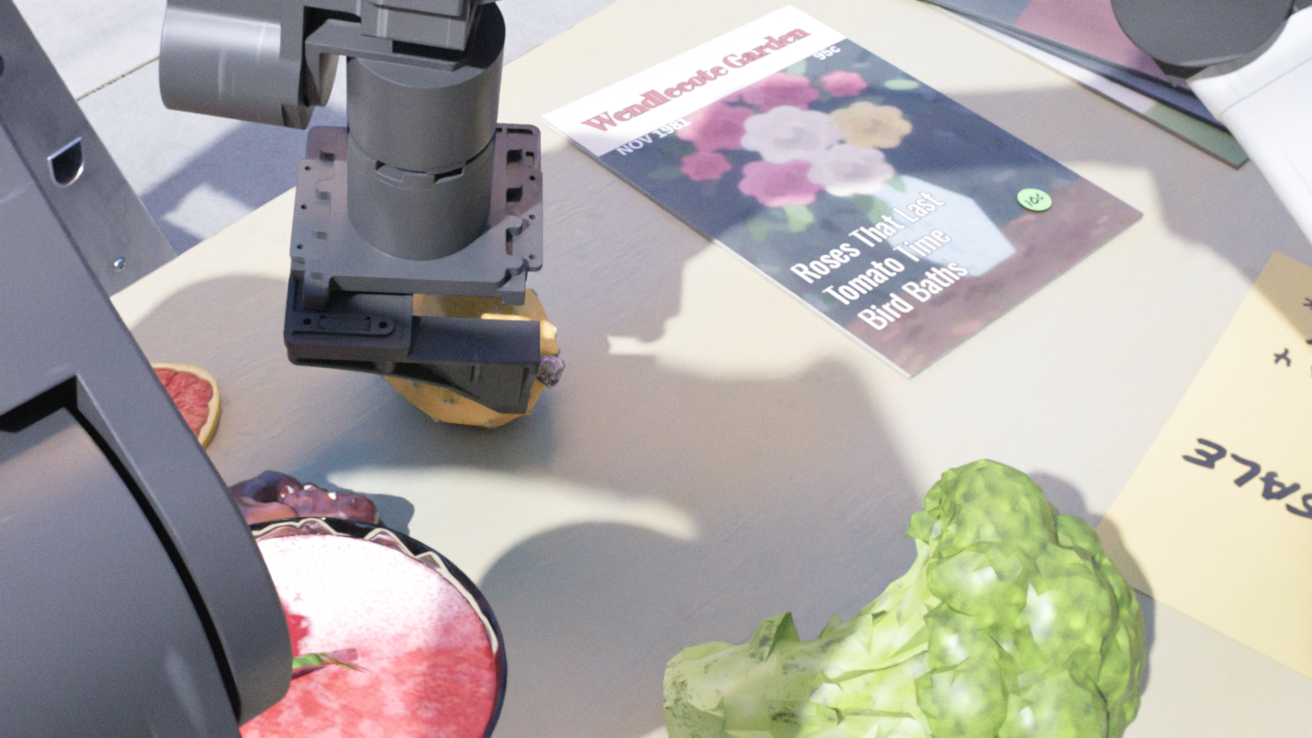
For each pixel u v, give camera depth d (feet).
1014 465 2.568
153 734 0.721
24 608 0.677
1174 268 2.949
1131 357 2.764
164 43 1.968
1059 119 3.294
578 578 2.377
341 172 2.291
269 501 2.361
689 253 2.935
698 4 3.570
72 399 0.743
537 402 2.645
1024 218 3.021
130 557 0.705
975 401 2.674
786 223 2.986
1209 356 2.768
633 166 3.097
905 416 2.644
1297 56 1.803
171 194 7.065
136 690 0.706
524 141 2.376
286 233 2.942
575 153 3.147
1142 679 2.252
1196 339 2.803
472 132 2.048
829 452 2.580
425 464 2.536
